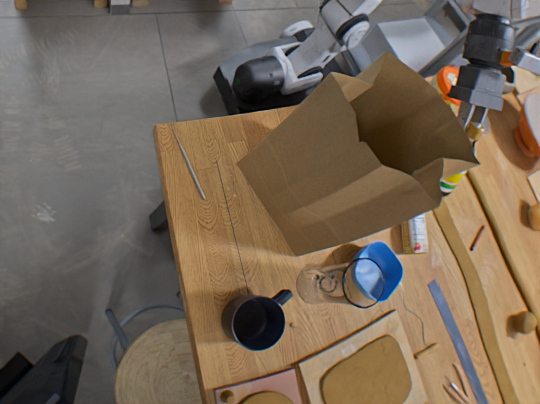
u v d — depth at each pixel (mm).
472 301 409
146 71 1640
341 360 357
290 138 450
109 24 1802
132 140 1392
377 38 1531
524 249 476
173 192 559
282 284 460
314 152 400
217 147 630
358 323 408
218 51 1784
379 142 473
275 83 1314
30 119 1378
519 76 836
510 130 717
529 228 511
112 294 963
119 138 1389
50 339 819
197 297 438
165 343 533
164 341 536
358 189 341
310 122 409
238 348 383
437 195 284
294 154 444
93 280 988
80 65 1606
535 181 594
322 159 381
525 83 817
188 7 1969
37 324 847
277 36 1915
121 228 1136
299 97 1455
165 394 454
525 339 330
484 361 320
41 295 919
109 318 817
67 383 423
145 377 477
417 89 398
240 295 435
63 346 634
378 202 331
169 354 517
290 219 483
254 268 478
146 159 1343
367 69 436
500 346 333
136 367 490
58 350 640
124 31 1785
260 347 349
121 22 1823
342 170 349
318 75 1351
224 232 518
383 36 1492
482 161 646
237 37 1868
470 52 470
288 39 1685
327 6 1184
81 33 1734
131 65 1651
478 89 442
